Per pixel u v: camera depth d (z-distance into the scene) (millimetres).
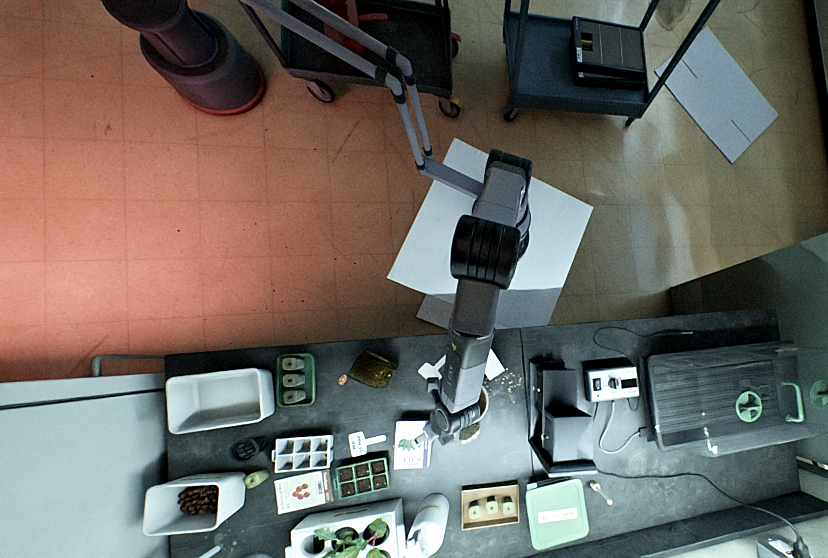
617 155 1927
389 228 1616
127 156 1403
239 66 1391
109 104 1403
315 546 681
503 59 1815
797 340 1174
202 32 1281
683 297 1796
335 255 1553
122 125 1407
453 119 1728
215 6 1520
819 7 2192
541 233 990
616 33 1649
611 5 1996
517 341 807
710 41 2134
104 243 1363
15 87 1337
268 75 1548
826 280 1060
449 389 431
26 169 1325
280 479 676
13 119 1328
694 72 2087
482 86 1776
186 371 655
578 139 1879
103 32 1417
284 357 686
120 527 572
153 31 1158
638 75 1674
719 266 2026
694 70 2088
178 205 1430
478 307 354
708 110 2090
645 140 1977
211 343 1418
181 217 1429
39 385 485
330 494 692
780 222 2158
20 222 1309
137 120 1420
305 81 1460
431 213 923
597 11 1971
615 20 1995
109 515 558
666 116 2023
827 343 1073
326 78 1422
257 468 669
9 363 1270
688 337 913
